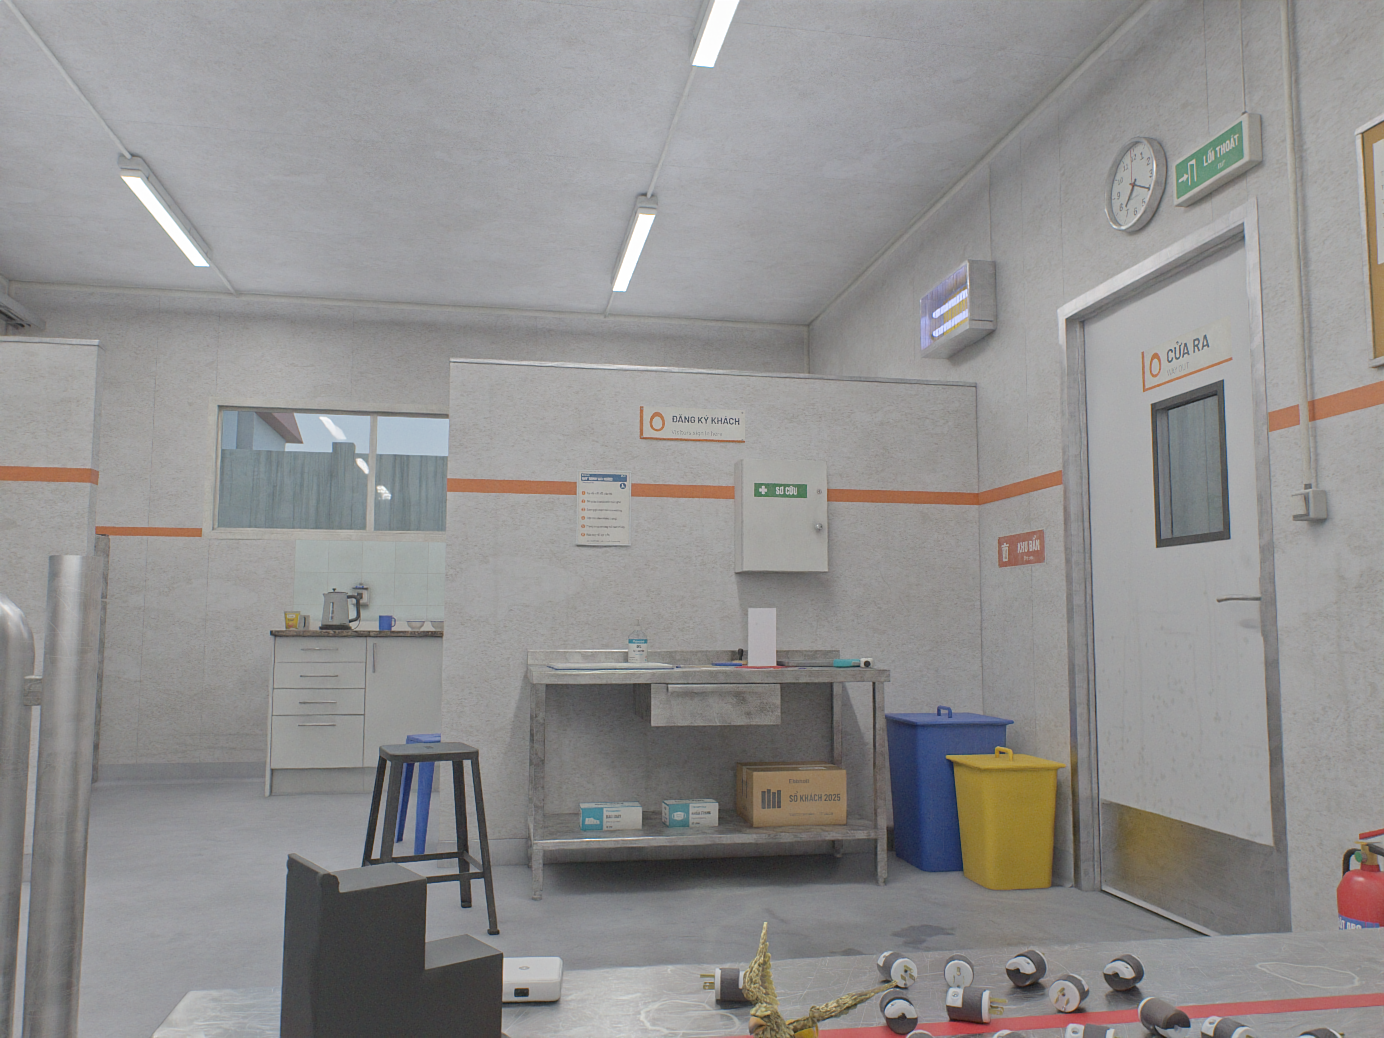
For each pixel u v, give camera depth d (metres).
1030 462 4.248
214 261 6.093
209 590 6.487
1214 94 3.191
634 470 4.432
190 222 5.506
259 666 6.499
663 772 4.341
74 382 4.074
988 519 4.601
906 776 4.246
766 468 4.377
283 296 6.720
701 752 4.376
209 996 1.391
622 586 4.379
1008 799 3.832
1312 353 2.786
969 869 3.974
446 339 6.880
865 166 4.812
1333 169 2.728
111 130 4.487
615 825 3.878
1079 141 3.934
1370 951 1.603
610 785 4.298
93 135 4.533
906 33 3.735
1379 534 2.563
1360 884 2.379
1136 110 3.583
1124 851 3.677
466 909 3.537
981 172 4.735
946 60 3.912
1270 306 2.941
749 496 4.353
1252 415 3.098
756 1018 1.082
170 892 3.749
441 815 4.171
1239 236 3.134
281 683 5.926
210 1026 1.287
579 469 4.384
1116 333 3.790
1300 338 2.791
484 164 4.804
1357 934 1.692
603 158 4.739
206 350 6.609
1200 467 5.638
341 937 1.087
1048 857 3.854
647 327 7.126
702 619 4.427
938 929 3.320
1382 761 2.541
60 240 5.769
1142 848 3.576
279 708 5.913
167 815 5.274
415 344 6.842
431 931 3.280
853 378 4.636
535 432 4.372
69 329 6.478
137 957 3.012
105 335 6.512
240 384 6.627
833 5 3.569
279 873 4.043
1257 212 2.997
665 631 4.394
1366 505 2.603
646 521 4.422
